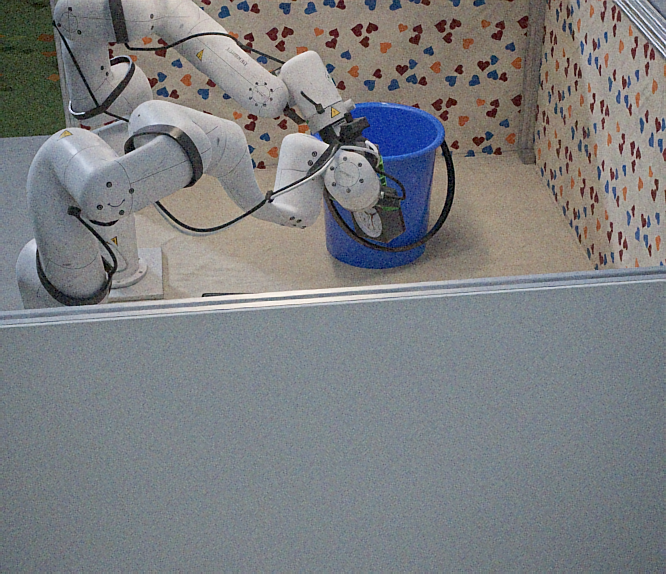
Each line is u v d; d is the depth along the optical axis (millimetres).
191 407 1508
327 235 2711
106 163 1700
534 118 3044
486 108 3046
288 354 1484
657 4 2421
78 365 1455
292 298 1471
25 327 1418
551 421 1591
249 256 2720
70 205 1725
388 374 1519
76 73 2369
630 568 1756
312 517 1629
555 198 2927
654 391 1586
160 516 1596
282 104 2228
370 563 1687
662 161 2248
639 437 1625
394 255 2663
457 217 2861
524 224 2834
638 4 2278
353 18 2880
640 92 2331
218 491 1585
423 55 2951
